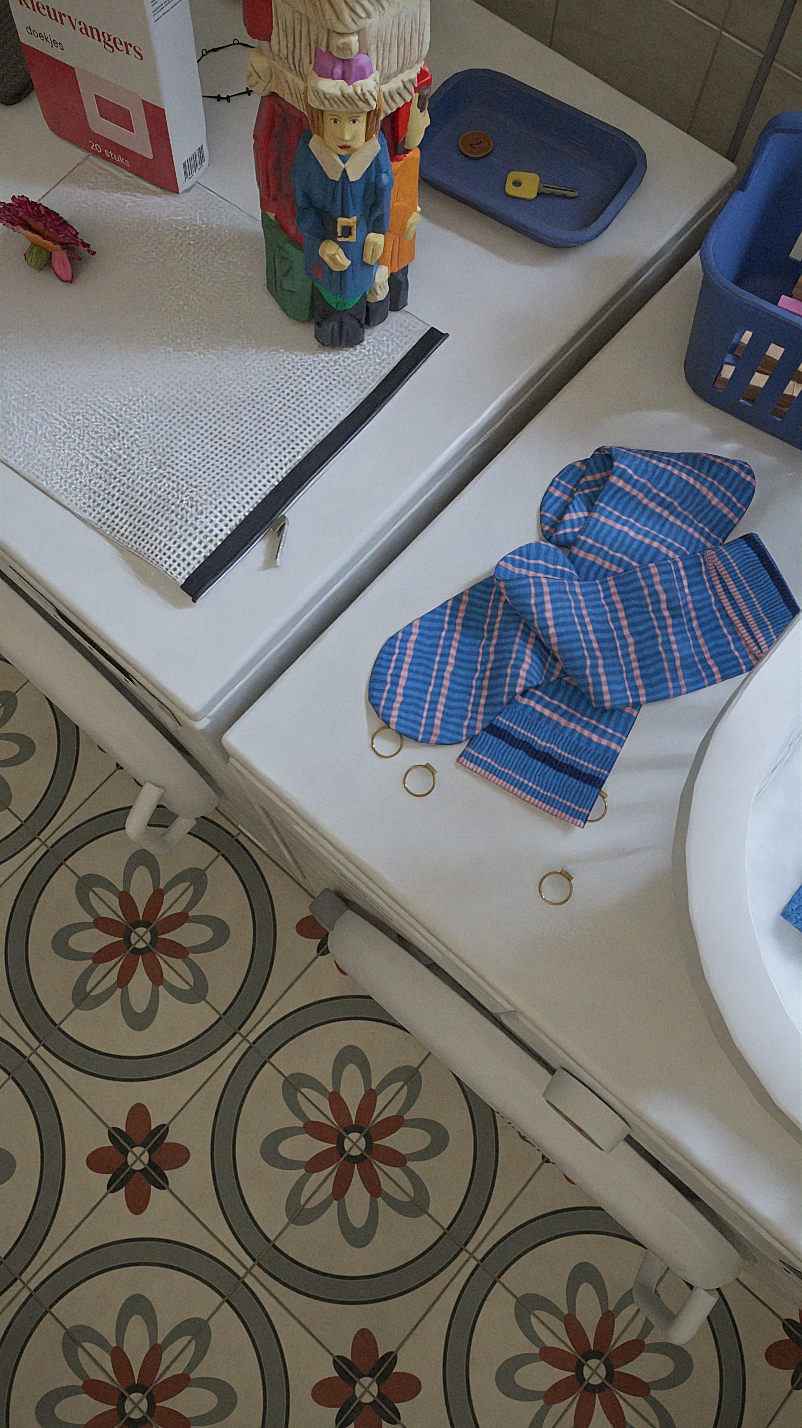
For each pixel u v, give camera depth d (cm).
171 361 63.4
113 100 62.9
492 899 53.0
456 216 67.4
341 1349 119.9
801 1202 48.5
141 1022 131.6
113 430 61.8
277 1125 127.8
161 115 61.8
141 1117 127.9
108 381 63.0
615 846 54.0
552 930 52.5
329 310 60.9
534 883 53.3
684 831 30.4
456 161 68.6
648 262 67.2
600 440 62.0
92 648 66.7
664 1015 51.2
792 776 54.9
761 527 60.2
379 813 54.4
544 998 51.5
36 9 60.0
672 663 55.8
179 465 60.2
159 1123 127.7
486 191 67.8
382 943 77.2
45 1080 129.2
